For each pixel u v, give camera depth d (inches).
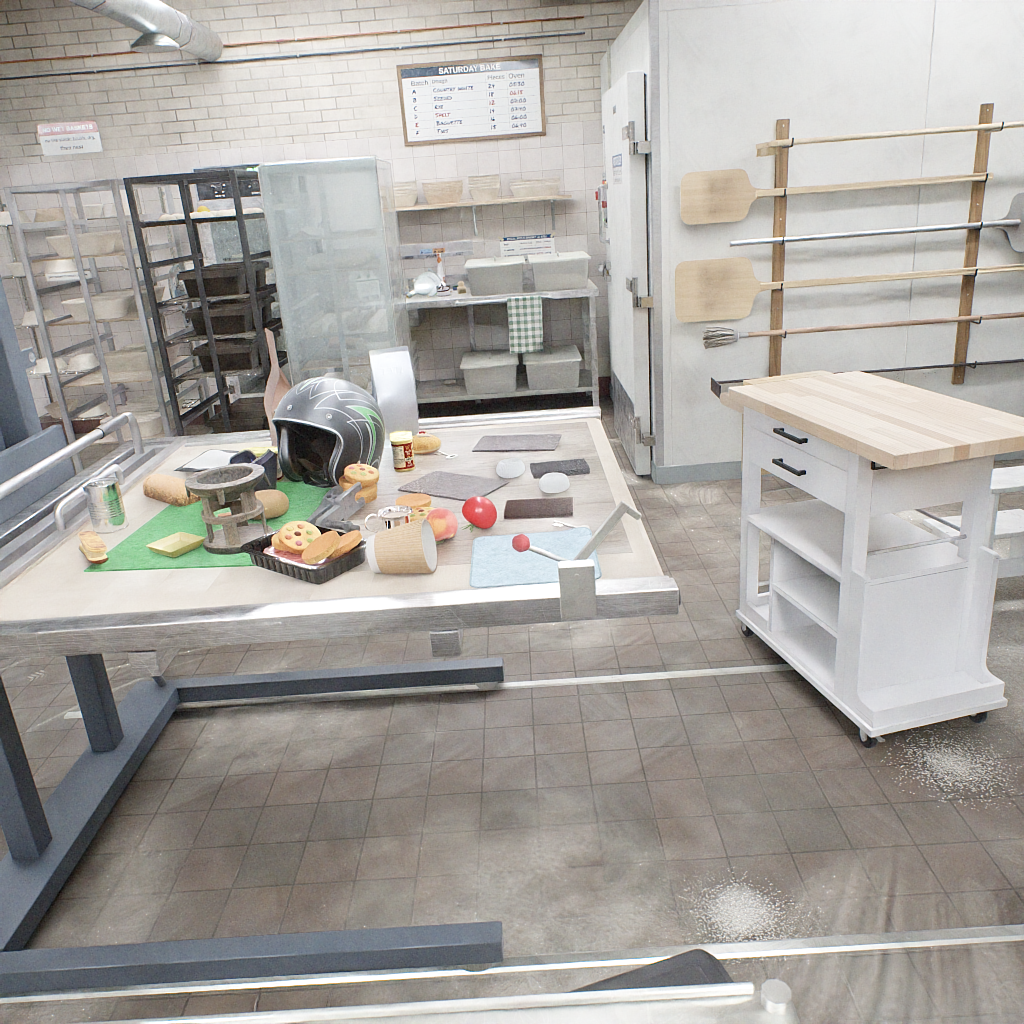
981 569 96.53
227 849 89.26
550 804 92.22
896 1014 66.68
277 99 238.56
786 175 164.90
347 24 232.43
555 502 75.28
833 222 168.60
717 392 172.30
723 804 90.30
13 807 82.06
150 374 156.78
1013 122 157.50
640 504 175.72
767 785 92.60
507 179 246.23
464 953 71.56
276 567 65.16
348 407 80.51
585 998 29.09
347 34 232.27
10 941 75.02
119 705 109.72
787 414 98.94
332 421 79.53
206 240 227.15
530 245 252.43
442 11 231.59
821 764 95.22
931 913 75.37
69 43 233.36
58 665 129.14
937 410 94.82
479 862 84.98
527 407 260.75
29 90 237.20
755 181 165.89
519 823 89.80
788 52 158.31
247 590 63.45
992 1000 67.21
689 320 173.37
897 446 83.87
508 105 239.19
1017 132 163.34
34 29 232.13
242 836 90.95
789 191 164.72
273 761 102.90
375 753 102.95
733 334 171.08
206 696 113.68
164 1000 72.61
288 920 79.79
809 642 110.56
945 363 178.36
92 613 61.62
